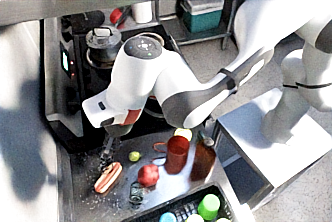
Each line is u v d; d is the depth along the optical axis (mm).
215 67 2601
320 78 751
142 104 514
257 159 1045
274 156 1054
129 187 922
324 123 2192
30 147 686
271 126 1057
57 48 1001
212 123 2190
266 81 2485
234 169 1672
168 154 942
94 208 878
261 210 1758
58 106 821
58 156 880
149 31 1488
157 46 447
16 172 573
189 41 2483
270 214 1743
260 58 469
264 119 1122
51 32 1045
